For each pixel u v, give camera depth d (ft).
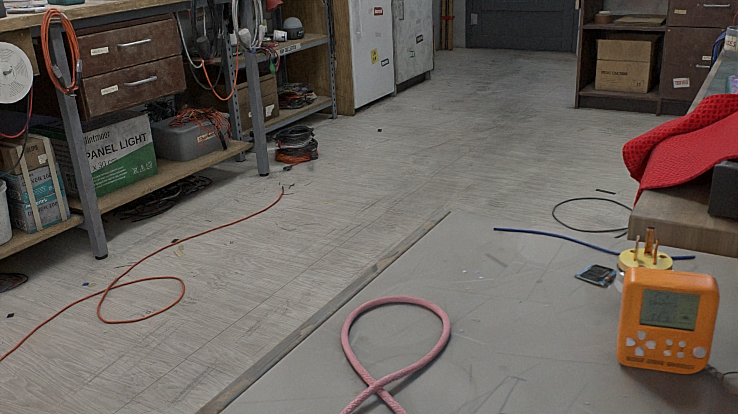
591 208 8.706
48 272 7.812
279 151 11.371
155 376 5.850
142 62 7.968
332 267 7.569
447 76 16.576
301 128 11.277
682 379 1.358
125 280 7.533
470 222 2.124
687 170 2.254
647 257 1.551
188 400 5.524
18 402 5.600
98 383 5.794
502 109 13.447
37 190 7.488
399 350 1.506
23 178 7.325
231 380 5.745
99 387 5.741
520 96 14.353
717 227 1.997
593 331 1.534
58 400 5.601
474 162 10.593
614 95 12.741
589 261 1.844
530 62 17.670
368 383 1.388
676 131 2.752
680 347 1.347
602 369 1.403
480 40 19.829
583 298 1.668
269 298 7.002
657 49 12.879
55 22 6.889
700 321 1.314
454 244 1.986
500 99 14.200
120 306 7.002
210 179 10.398
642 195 2.255
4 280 7.509
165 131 9.525
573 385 1.361
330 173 10.466
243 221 8.905
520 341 1.513
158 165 9.550
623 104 12.841
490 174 10.058
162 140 9.691
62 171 8.454
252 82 9.929
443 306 1.669
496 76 16.297
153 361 6.060
